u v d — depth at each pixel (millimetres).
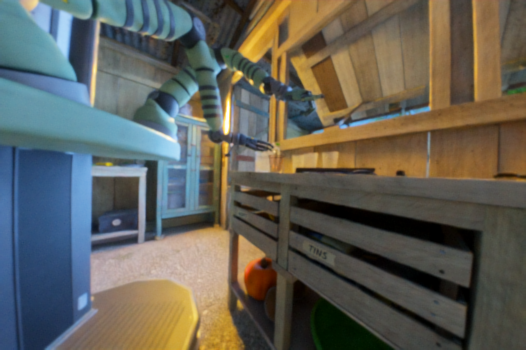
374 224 618
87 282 491
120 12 299
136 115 525
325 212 766
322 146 868
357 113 1272
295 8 1054
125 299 573
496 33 392
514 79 690
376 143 655
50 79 217
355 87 1109
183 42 471
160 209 1607
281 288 497
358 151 714
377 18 756
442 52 481
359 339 538
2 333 302
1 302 302
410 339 242
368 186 285
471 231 422
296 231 461
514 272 170
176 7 395
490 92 405
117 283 954
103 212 1598
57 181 404
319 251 385
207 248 1465
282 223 501
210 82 539
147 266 1145
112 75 1598
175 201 1787
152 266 1148
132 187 1759
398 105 1016
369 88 1068
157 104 575
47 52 216
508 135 394
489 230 187
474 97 437
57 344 397
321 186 366
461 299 211
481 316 188
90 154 470
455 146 474
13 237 323
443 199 222
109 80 1584
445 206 220
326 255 369
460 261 204
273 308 582
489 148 420
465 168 456
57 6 248
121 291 610
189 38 458
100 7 273
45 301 380
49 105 213
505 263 176
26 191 343
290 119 3682
